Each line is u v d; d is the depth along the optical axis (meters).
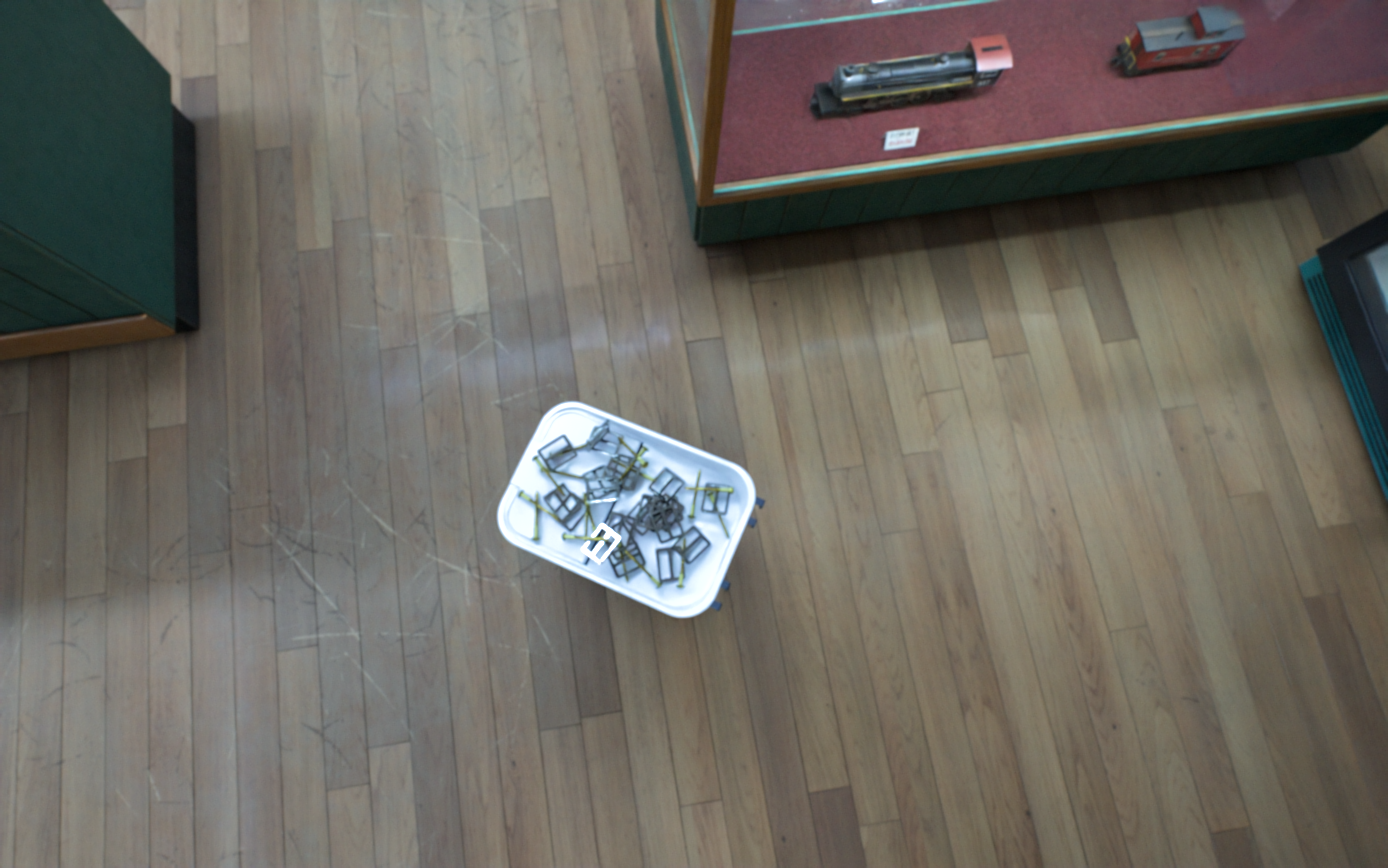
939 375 1.626
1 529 1.523
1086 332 1.654
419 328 1.634
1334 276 1.547
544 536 1.063
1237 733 1.467
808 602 1.513
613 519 1.070
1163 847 1.418
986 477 1.577
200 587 1.503
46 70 1.266
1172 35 1.377
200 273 1.656
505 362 1.619
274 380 1.603
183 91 1.760
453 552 1.525
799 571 1.527
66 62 1.319
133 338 1.499
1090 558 1.540
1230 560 1.544
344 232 1.683
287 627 1.487
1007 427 1.602
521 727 1.451
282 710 1.452
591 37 1.809
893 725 1.461
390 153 1.730
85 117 1.347
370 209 1.697
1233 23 1.382
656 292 1.661
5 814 1.403
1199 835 1.424
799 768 1.441
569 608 1.503
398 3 1.823
